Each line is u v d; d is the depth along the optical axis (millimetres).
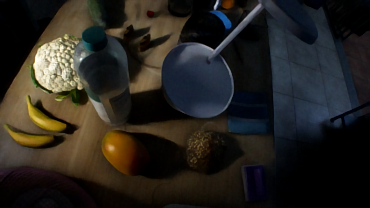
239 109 603
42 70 436
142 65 605
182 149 524
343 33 2127
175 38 677
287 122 1534
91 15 613
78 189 402
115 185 453
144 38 610
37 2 1527
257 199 487
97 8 601
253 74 683
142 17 688
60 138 469
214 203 482
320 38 2128
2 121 450
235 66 680
